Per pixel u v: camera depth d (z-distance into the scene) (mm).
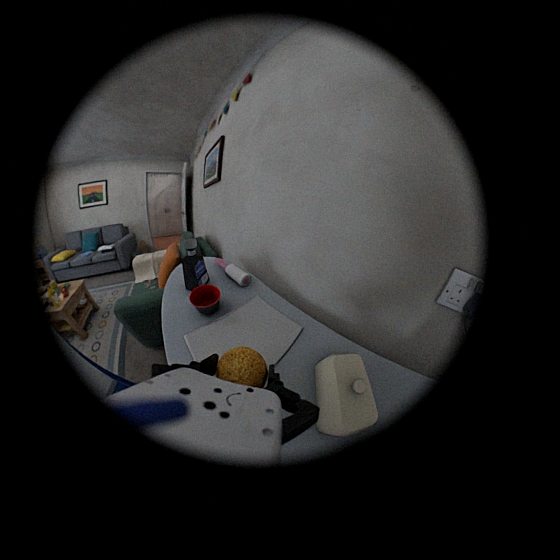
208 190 997
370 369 88
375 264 182
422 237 95
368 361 106
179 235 3672
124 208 1452
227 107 569
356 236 214
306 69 129
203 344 168
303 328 231
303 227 326
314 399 72
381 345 139
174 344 148
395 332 120
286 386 103
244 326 231
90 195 752
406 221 121
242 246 616
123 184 1287
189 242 286
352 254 226
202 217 1296
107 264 946
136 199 1607
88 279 639
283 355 164
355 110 122
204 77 336
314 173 265
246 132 448
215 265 504
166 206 3192
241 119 460
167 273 684
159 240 2963
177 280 356
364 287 203
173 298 272
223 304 296
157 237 3214
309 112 210
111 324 424
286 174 336
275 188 382
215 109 752
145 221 1888
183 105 603
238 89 427
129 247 1399
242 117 451
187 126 997
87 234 741
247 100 390
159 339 489
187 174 2258
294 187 324
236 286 383
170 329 178
